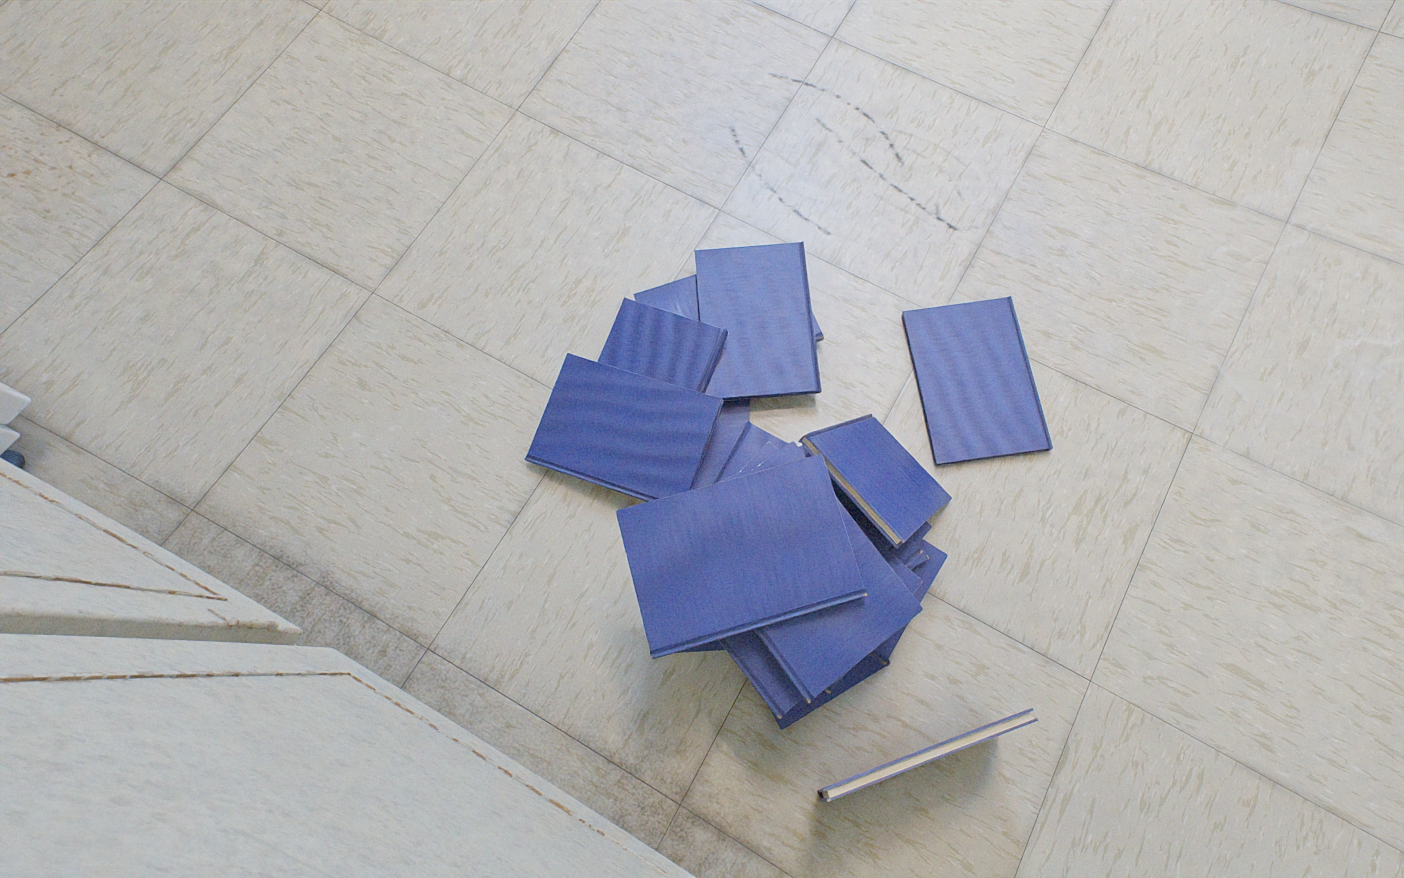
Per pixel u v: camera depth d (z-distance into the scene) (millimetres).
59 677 352
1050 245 895
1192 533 791
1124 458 815
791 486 641
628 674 751
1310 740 732
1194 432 824
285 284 885
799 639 626
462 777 500
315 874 306
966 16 997
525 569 783
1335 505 799
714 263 854
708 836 707
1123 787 719
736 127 949
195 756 346
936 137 942
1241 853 703
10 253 895
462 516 801
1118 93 958
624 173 930
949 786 719
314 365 854
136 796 297
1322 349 852
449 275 888
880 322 867
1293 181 916
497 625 766
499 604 773
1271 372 844
